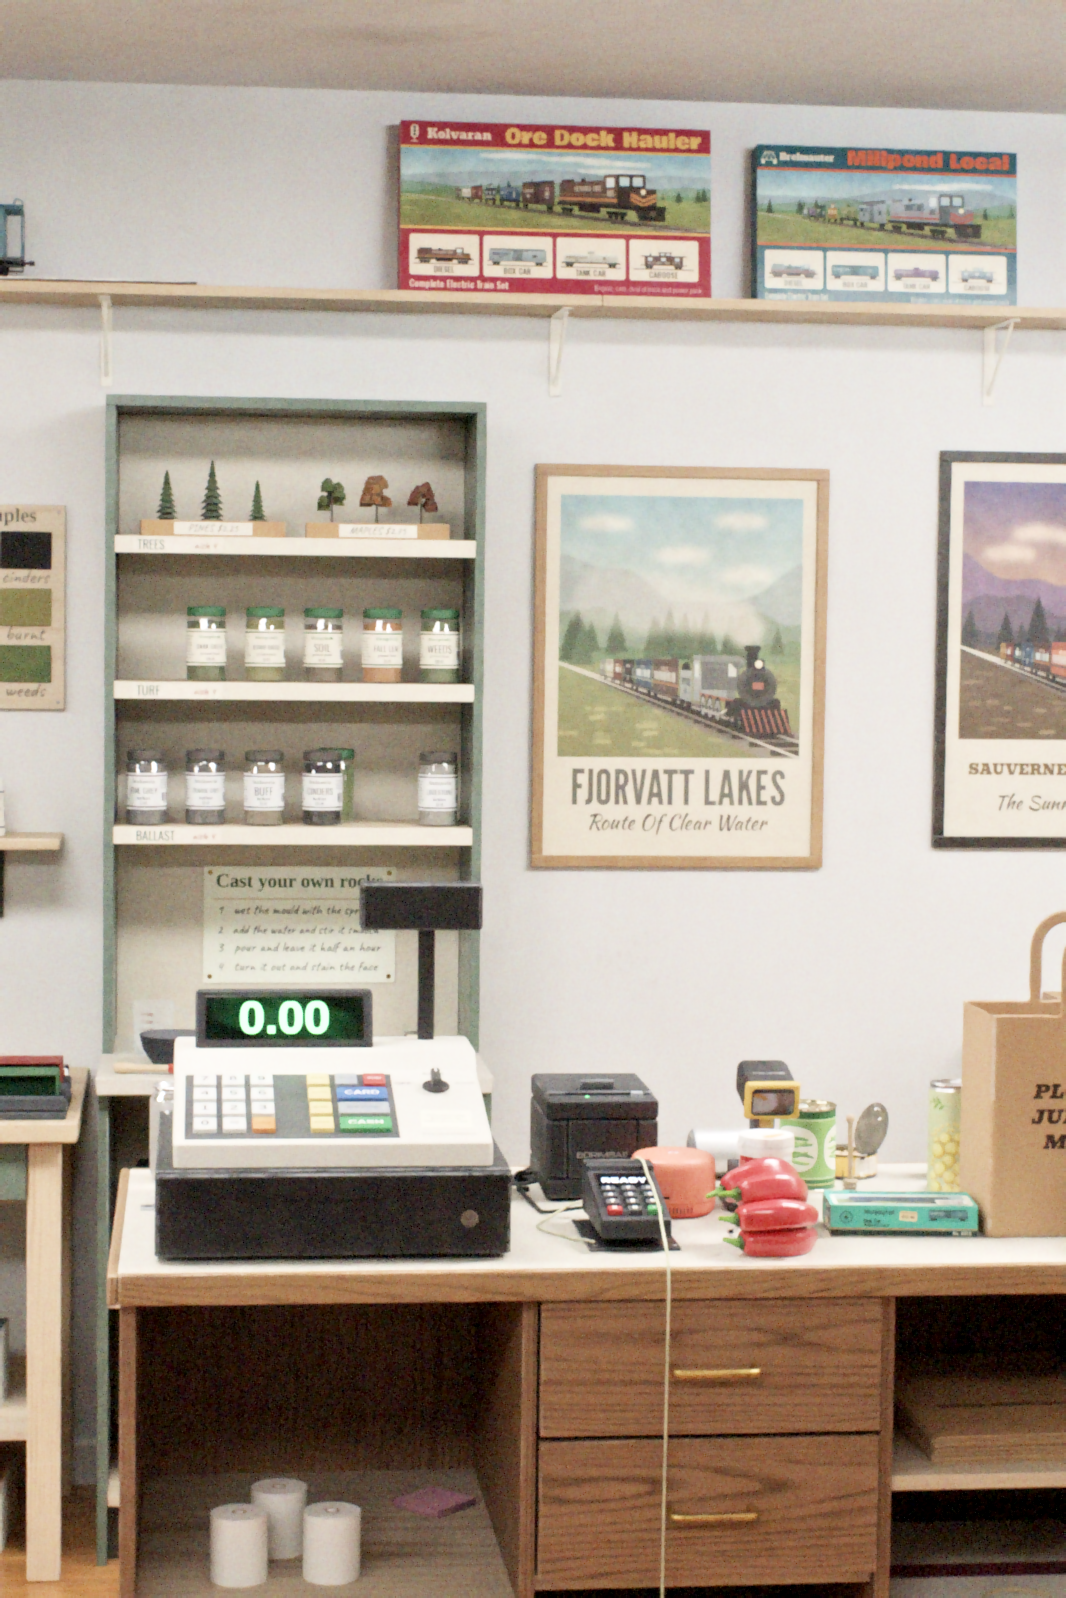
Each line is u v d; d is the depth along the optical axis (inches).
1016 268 219.52
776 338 221.17
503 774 220.85
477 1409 154.41
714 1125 224.36
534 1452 134.01
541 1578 133.68
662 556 220.97
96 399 215.72
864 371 222.09
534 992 222.14
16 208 207.80
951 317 216.03
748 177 220.18
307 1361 154.46
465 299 210.11
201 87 215.19
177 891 217.71
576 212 215.11
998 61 201.51
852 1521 135.19
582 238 215.05
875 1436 135.11
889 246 218.45
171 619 216.43
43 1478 197.44
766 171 217.52
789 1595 155.57
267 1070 142.03
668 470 220.22
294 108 216.05
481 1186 133.69
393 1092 140.04
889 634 223.55
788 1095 144.49
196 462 215.93
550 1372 133.14
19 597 215.34
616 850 221.95
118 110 214.61
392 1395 155.09
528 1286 132.21
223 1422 154.16
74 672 216.76
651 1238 136.18
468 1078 142.10
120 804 216.84
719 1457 134.28
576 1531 133.73
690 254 215.90
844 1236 140.14
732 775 222.60
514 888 221.48
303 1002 144.39
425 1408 155.34
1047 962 226.56
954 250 219.01
